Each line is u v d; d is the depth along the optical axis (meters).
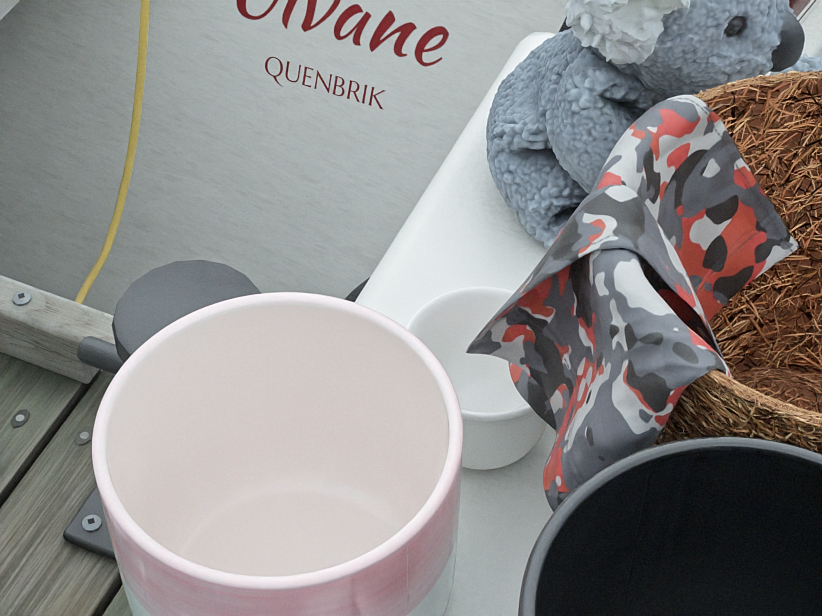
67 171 2.471
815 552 0.601
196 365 0.670
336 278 2.360
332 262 2.353
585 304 0.656
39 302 1.523
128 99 2.385
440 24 2.162
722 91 0.695
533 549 0.544
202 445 0.707
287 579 0.571
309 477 0.738
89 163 2.451
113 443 0.629
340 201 2.313
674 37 0.744
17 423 1.522
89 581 1.412
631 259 0.624
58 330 1.503
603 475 0.563
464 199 0.872
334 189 2.310
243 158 2.348
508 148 0.833
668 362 0.595
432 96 2.203
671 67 0.756
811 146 0.720
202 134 2.359
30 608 1.394
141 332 1.270
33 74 2.432
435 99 2.203
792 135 0.716
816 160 0.724
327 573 0.573
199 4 2.286
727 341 0.771
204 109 2.343
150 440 0.671
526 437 0.727
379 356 0.667
